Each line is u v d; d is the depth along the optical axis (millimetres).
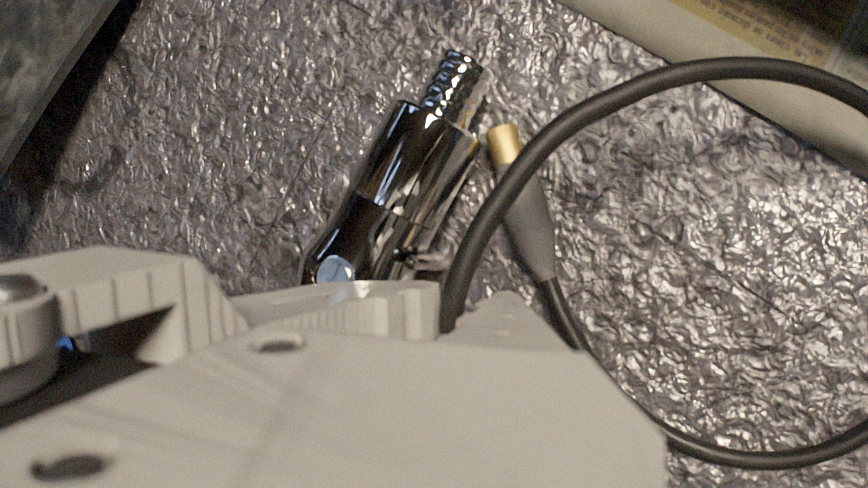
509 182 101
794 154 125
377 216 135
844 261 121
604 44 140
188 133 187
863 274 119
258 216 177
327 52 168
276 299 93
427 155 133
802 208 124
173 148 189
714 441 131
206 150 184
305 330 53
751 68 102
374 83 162
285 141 173
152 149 193
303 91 171
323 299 95
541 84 145
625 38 138
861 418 119
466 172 142
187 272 64
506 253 149
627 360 138
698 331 132
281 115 174
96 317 54
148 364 56
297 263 172
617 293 139
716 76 102
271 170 175
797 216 124
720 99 130
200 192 185
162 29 192
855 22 118
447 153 135
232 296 181
